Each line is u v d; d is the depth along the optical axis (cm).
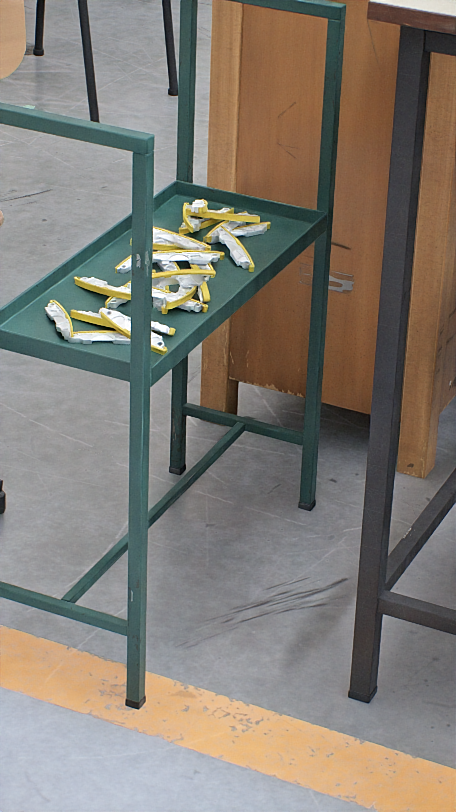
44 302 269.4
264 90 311.2
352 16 299.5
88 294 272.1
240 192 320.9
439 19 224.7
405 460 328.2
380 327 248.7
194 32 292.0
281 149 314.4
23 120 239.2
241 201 299.1
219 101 314.8
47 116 238.2
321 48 303.9
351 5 298.8
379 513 260.7
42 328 262.6
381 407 253.7
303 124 310.8
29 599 272.4
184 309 267.9
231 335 333.5
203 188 301.0
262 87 311.2
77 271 278.4
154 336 258.4
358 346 323.6
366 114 305.3
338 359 326.3
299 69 307.1
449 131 299.9
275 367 332.3
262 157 316.5
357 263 317.1
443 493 291.2
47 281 272.0
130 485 255.9
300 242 286.2
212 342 335.0
